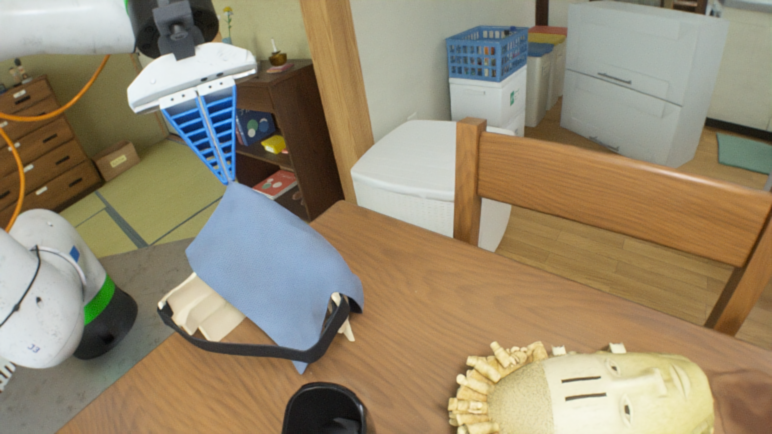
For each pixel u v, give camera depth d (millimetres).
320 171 1633
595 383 235
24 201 2184
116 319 562
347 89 1350
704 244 326
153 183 2512
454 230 526
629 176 352
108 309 550
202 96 358
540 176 417
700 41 1256
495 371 281
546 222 1522
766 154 1649
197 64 353
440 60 1805
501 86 1647
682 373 224
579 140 2054
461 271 429
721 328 338
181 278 679
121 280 701
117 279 706
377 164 1336
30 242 398
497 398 259
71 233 491
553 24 2747
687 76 1341
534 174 421
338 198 1779
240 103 1495
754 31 1508
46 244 410
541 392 245
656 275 1187
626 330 325
